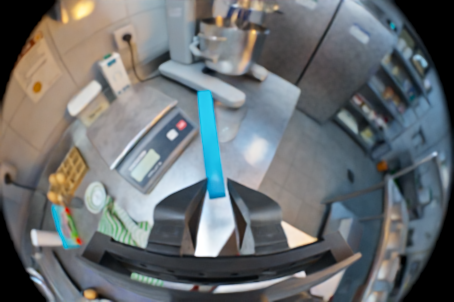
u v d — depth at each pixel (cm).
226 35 29.9
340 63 95.2
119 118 31.0
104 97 38.8
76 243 19.3
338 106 136.8
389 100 99.0
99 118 30.2
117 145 27.7
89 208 25.9
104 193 28.8
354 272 86.9
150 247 5.1
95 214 27.4
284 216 119.2
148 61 47.8
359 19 39.6
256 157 42.1
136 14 26.9
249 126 46.8
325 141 168.1
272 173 136.7
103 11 15.0
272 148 44.3
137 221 29.8
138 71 46.8
